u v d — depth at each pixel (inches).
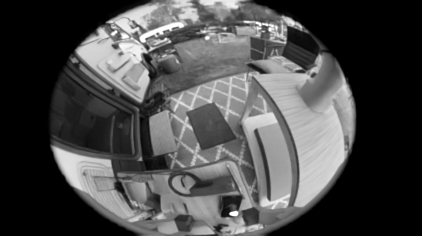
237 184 7.60
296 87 9.28
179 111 47.88
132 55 35.12
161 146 31.73
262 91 11.63
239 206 5.61
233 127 37.72
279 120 9.64
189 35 120.15
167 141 32.05
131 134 27.75
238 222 3.13
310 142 5.90
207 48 85.62
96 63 9.63
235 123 38.21
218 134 37.76
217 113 42.06
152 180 9.40
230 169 8.71
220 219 4.96
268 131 24.42
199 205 7.08
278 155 20.30
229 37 110.26
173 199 3.81
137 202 5.28
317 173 3.18
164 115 37.76
